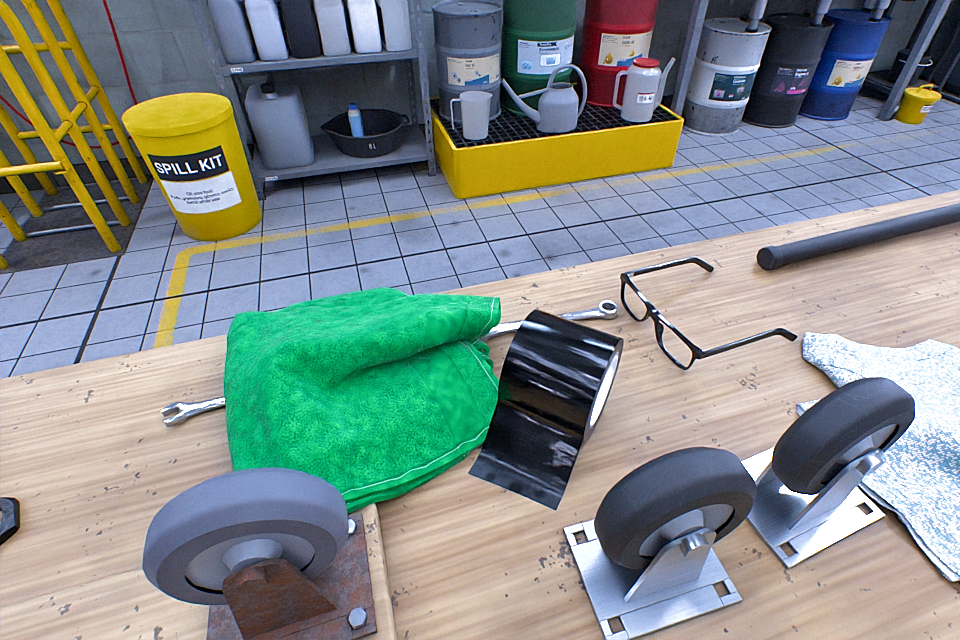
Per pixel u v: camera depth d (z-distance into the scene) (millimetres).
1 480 411
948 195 770
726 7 3143
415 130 2917
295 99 2381
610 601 341
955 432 416
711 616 338
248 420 412
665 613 336
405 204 2528
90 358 1741
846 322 556
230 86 2595
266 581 261
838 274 620
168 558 241
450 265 2149
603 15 2547
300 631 312
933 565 363
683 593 346
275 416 395
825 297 587
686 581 348
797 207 2523
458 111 2603
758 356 517
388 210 2485
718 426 453
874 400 311
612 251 2231
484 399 452
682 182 2715
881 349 523
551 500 399
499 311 529
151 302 1962
